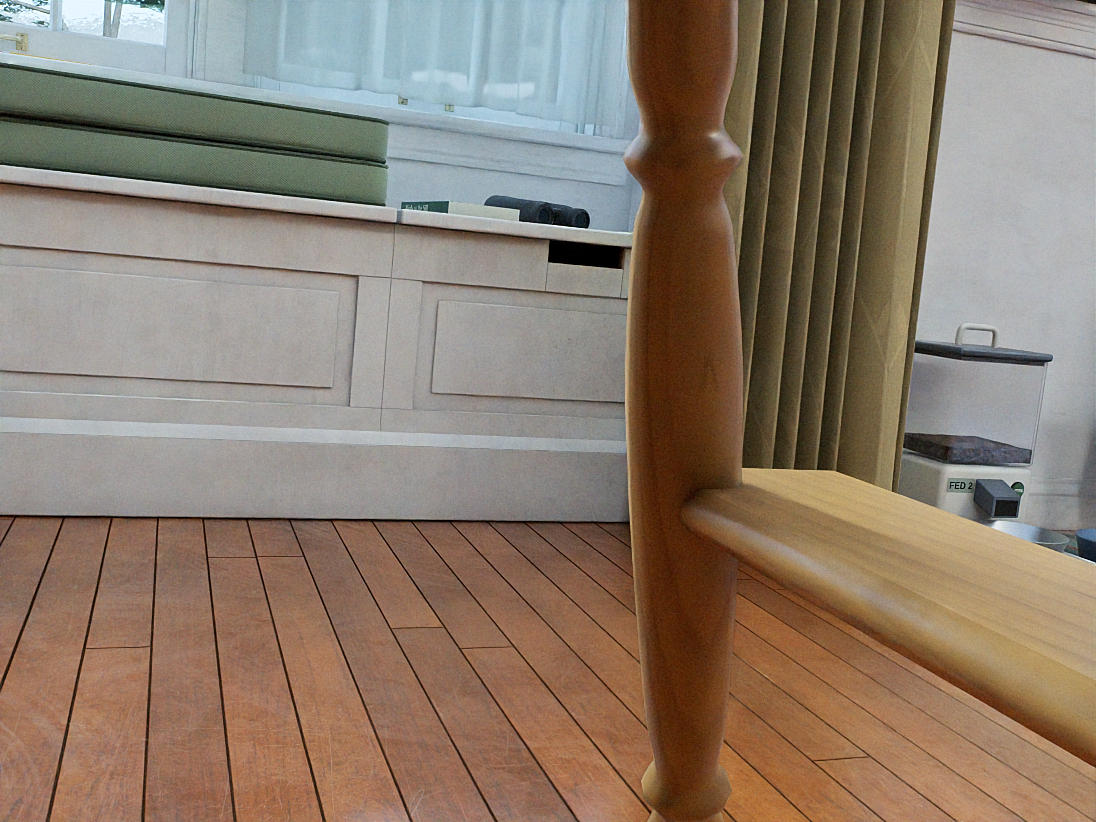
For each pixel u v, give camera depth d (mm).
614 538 1565
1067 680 208
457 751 844
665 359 341
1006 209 1810
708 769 413
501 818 747
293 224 1450
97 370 1400
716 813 417
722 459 355
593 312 1617
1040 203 1831
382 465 1528
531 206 1787
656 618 382
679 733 400
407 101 2115
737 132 1409
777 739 921
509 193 2144
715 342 339
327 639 1055
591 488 1639
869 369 1510
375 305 1502
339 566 1300
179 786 749
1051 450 1920
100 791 732
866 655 1159
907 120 1463
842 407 1470
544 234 1540
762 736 924
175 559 1266
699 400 344
